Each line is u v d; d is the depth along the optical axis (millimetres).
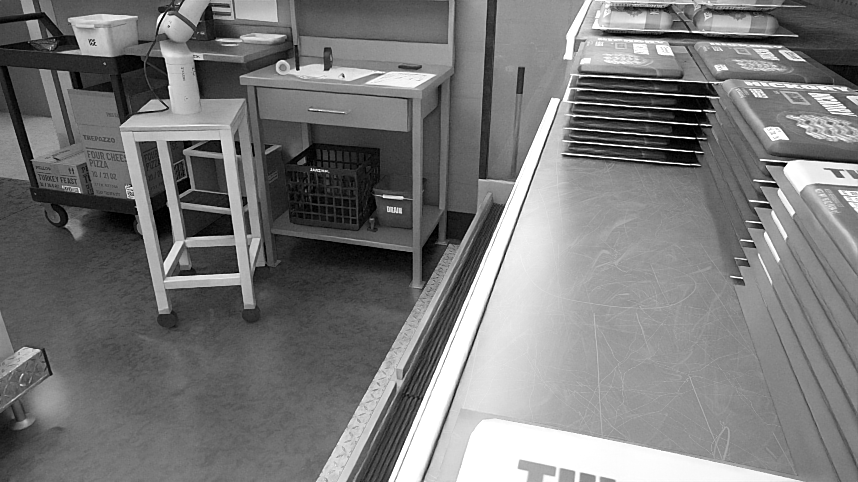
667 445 330
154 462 1784
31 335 2339
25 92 5066
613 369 387
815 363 309
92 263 2853
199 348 2276
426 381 1460
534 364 390
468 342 405
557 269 504
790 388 341
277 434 1888
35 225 3214
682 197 651
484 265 507
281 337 2345
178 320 2440
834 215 333
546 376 380
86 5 3131
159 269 2276
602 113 743
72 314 2470
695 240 557
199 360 2212
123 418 1944
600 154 764
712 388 372
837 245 314
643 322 436
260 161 2643
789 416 344
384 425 1307
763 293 401
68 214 3346
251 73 2526
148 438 1868
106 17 2840
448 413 349
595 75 719
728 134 564
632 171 724
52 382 2097
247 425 1921
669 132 734
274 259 2855
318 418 1952
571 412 351
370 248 3030
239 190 2195
